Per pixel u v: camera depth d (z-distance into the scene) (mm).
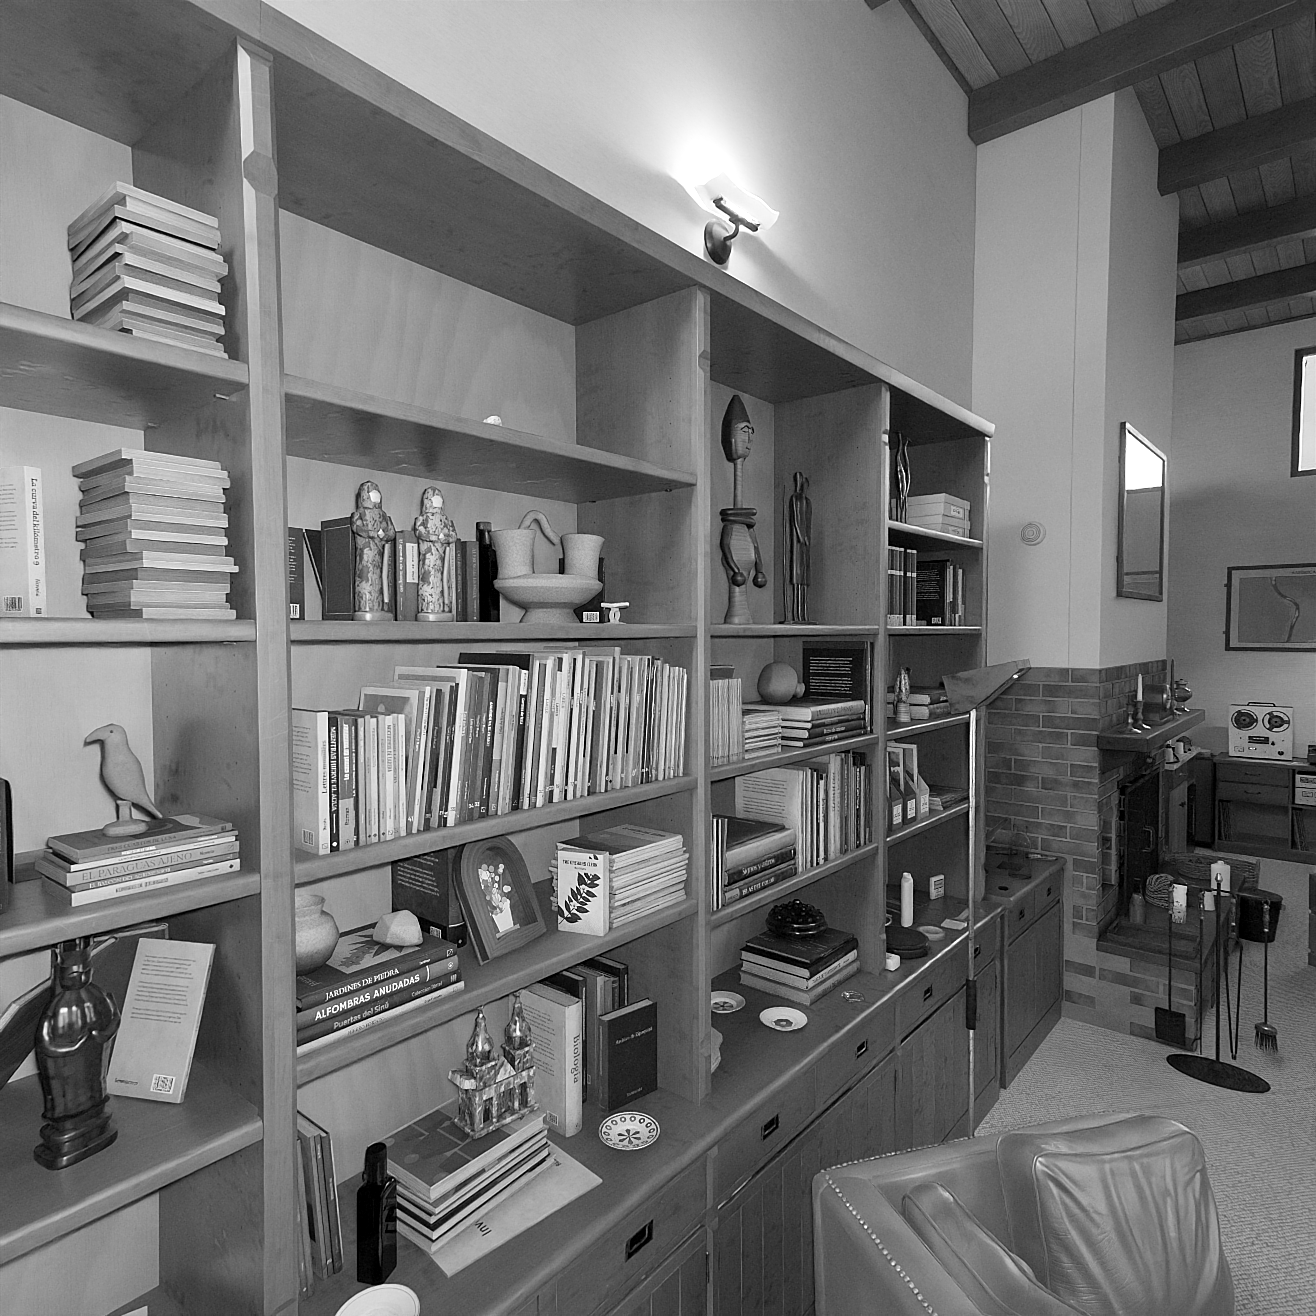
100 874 994
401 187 1417
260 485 1086
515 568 1556
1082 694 3863
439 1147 1544
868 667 2525
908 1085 2603
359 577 1259
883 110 3324
